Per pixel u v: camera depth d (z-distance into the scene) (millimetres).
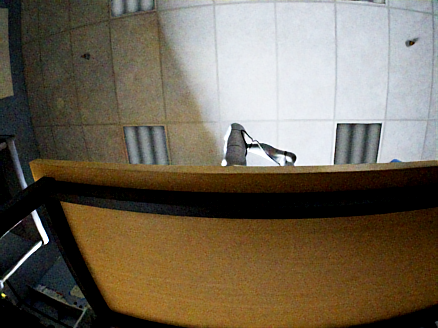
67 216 654
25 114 2841
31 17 2527
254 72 2481
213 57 2480
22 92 2765
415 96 2337
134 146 2868
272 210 491
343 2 2167
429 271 581
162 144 2817
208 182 556
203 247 616
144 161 2910
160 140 2805
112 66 2611
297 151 2670
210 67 2513
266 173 534
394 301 629
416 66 2245
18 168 815
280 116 2581
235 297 667
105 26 2490
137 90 2667
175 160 2859
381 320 666
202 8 2346
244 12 2318
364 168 518
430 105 2333
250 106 2585
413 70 2263
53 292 2409
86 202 547
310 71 2414
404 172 499
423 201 451
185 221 596
